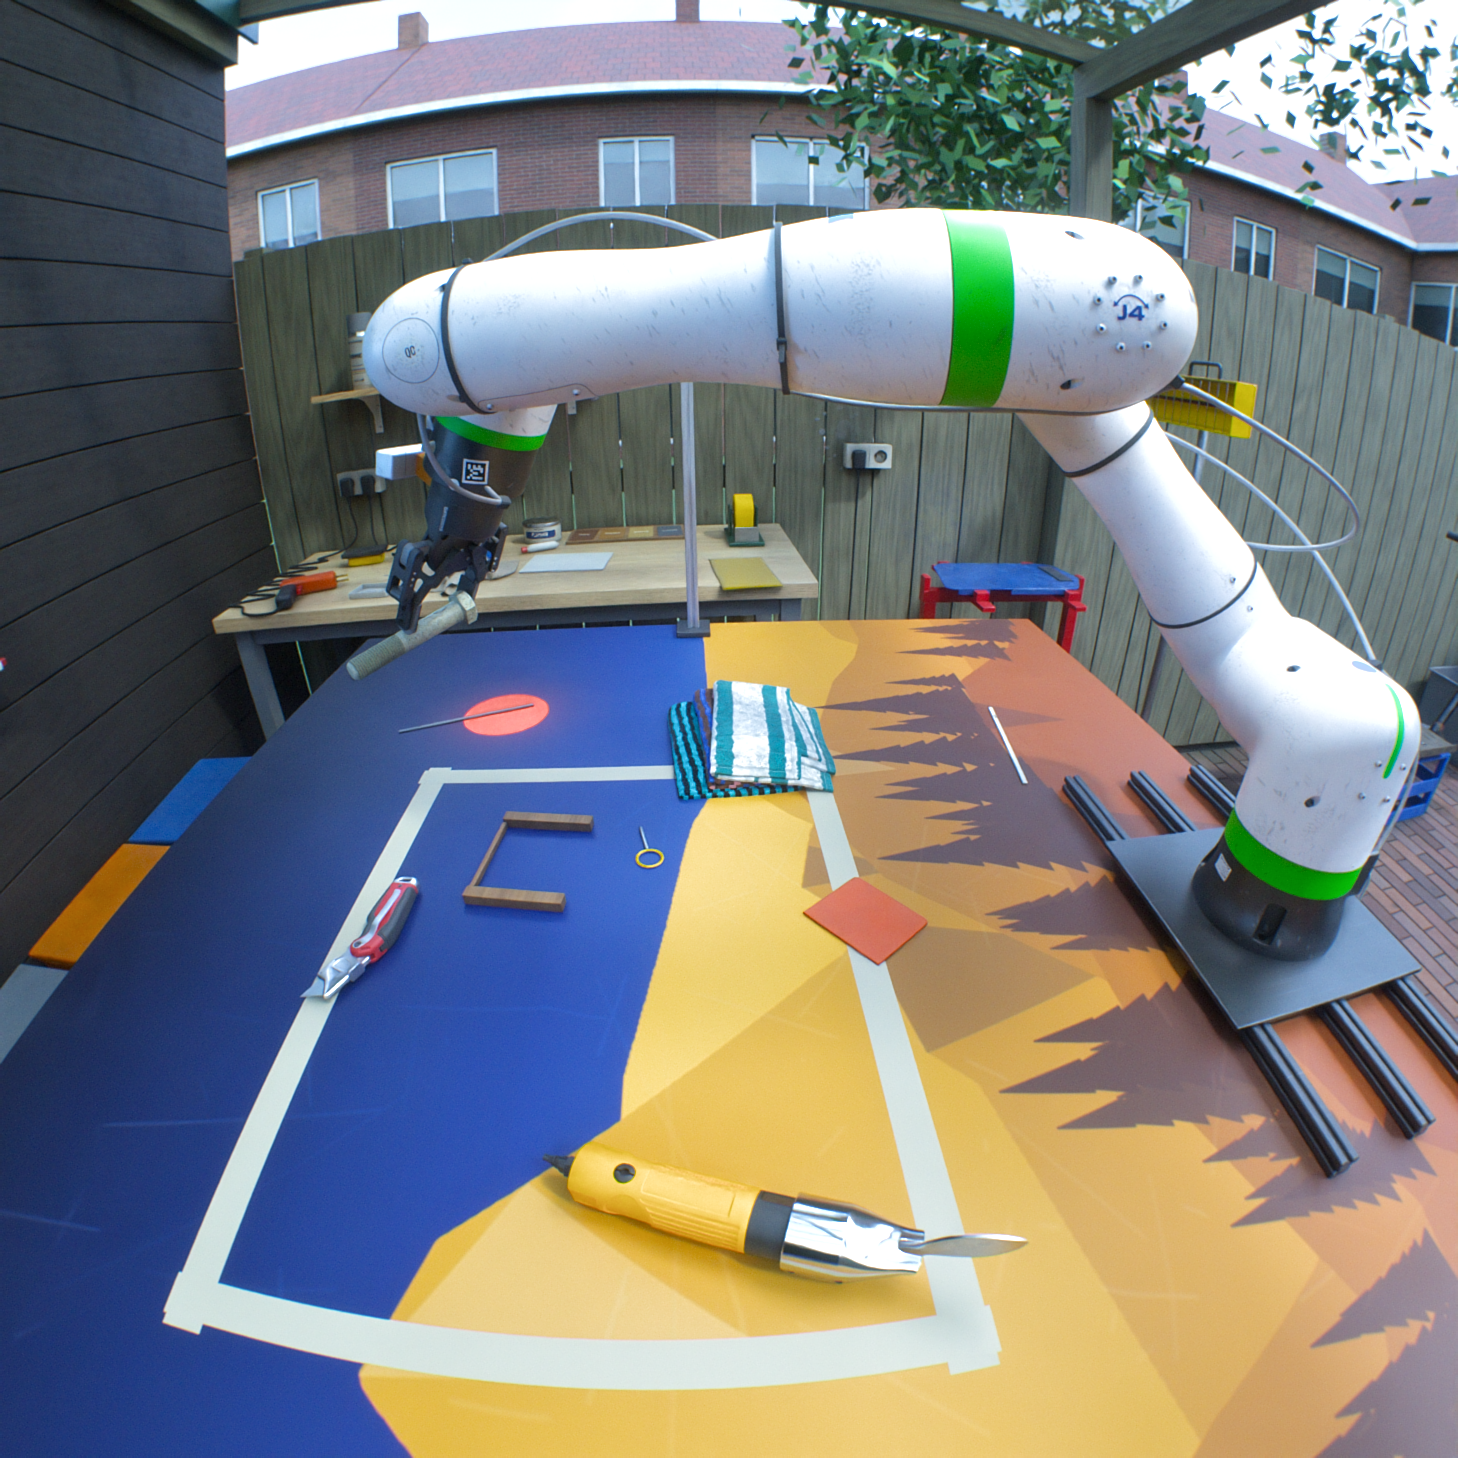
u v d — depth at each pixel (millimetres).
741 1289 331
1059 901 622
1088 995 518
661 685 1063
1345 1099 380
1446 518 2116
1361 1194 310
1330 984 455
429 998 530
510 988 545
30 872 923
